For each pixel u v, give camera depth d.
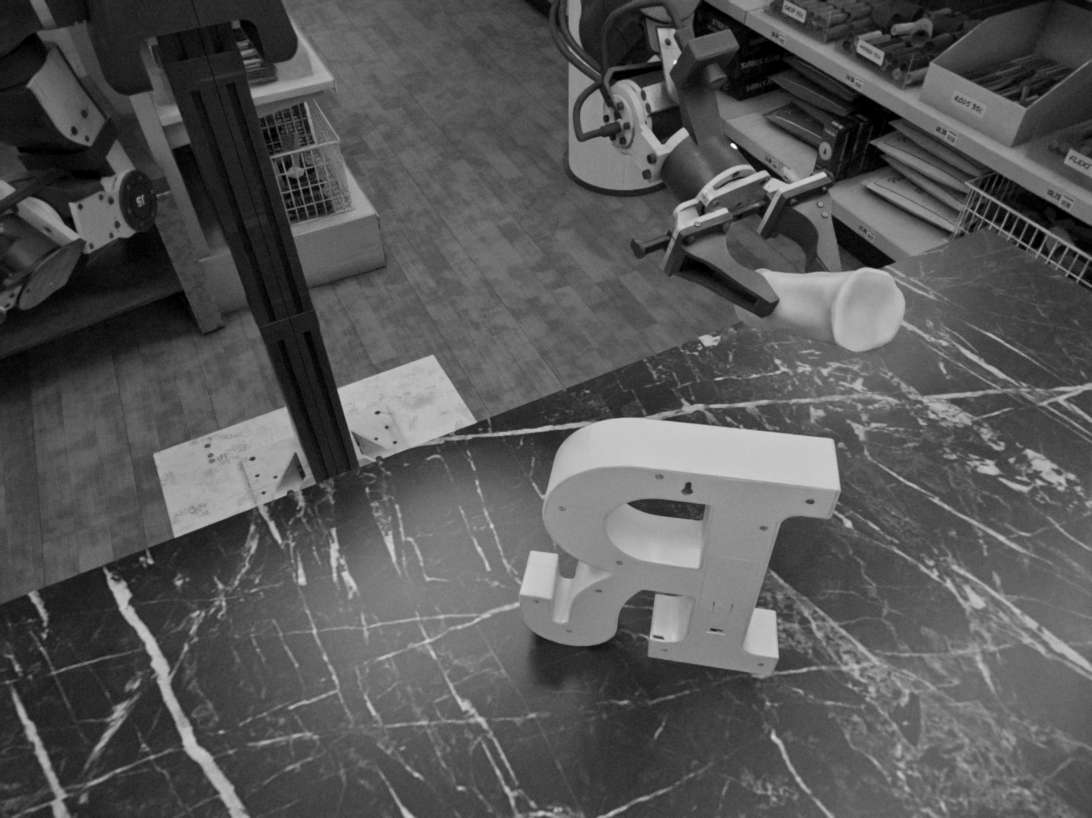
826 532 0.703
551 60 3.201
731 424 0.792
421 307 2.187
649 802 0.558
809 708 0.599
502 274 2.274
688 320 2.114
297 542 0.714
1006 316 0.887
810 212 0.601
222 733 0.601
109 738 0.602
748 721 0.594
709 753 0.579
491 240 2.388
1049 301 0.901
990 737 0.582
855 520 0.711
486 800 0.563
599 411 0.810
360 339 2.105
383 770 0.579
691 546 0.547
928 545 0.691
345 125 2.894
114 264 2.079
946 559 0.682
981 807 0.551
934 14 2.116
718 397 0.818
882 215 2.143
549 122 2.862
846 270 2.234
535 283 2.242
